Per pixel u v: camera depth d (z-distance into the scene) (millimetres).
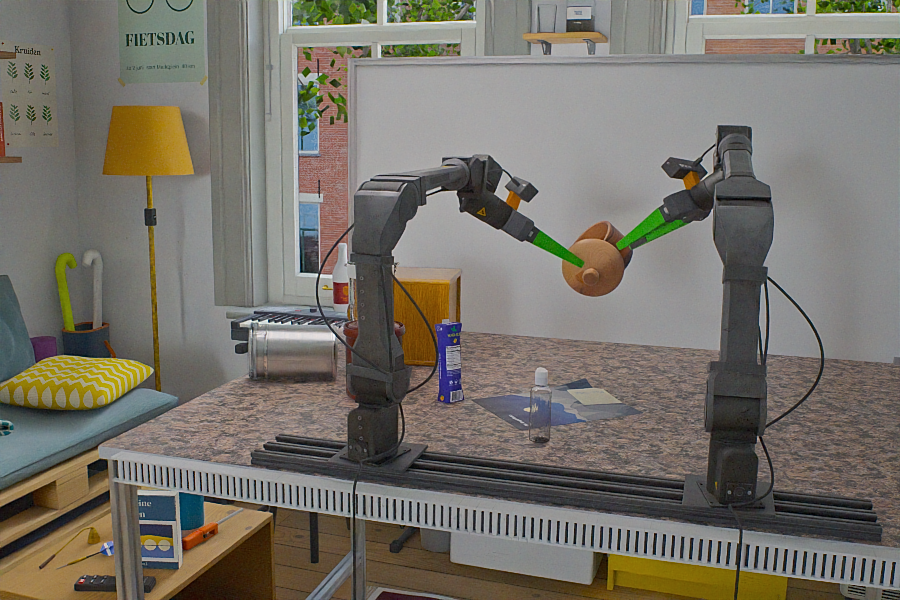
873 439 1624
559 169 2361
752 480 1241
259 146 3664
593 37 2935
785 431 1668
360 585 2696
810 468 1477
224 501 3439
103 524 2380
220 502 3441
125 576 1596
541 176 2378
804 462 1505
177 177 3732
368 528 3346
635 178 2308
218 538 2313
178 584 2067
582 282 1755
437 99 2426
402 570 3021
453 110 2418
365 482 1401
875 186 2143
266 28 3622
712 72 2210
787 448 1575
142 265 3861
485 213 1680
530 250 2420
